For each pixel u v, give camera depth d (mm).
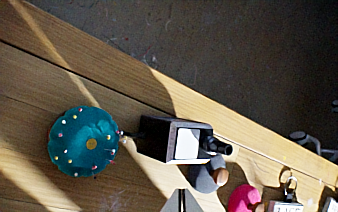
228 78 1816
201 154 386
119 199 409
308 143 2329
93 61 374
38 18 336
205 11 1681
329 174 699
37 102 343
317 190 676
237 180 532
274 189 591
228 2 1768
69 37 356
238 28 1828
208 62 1721
